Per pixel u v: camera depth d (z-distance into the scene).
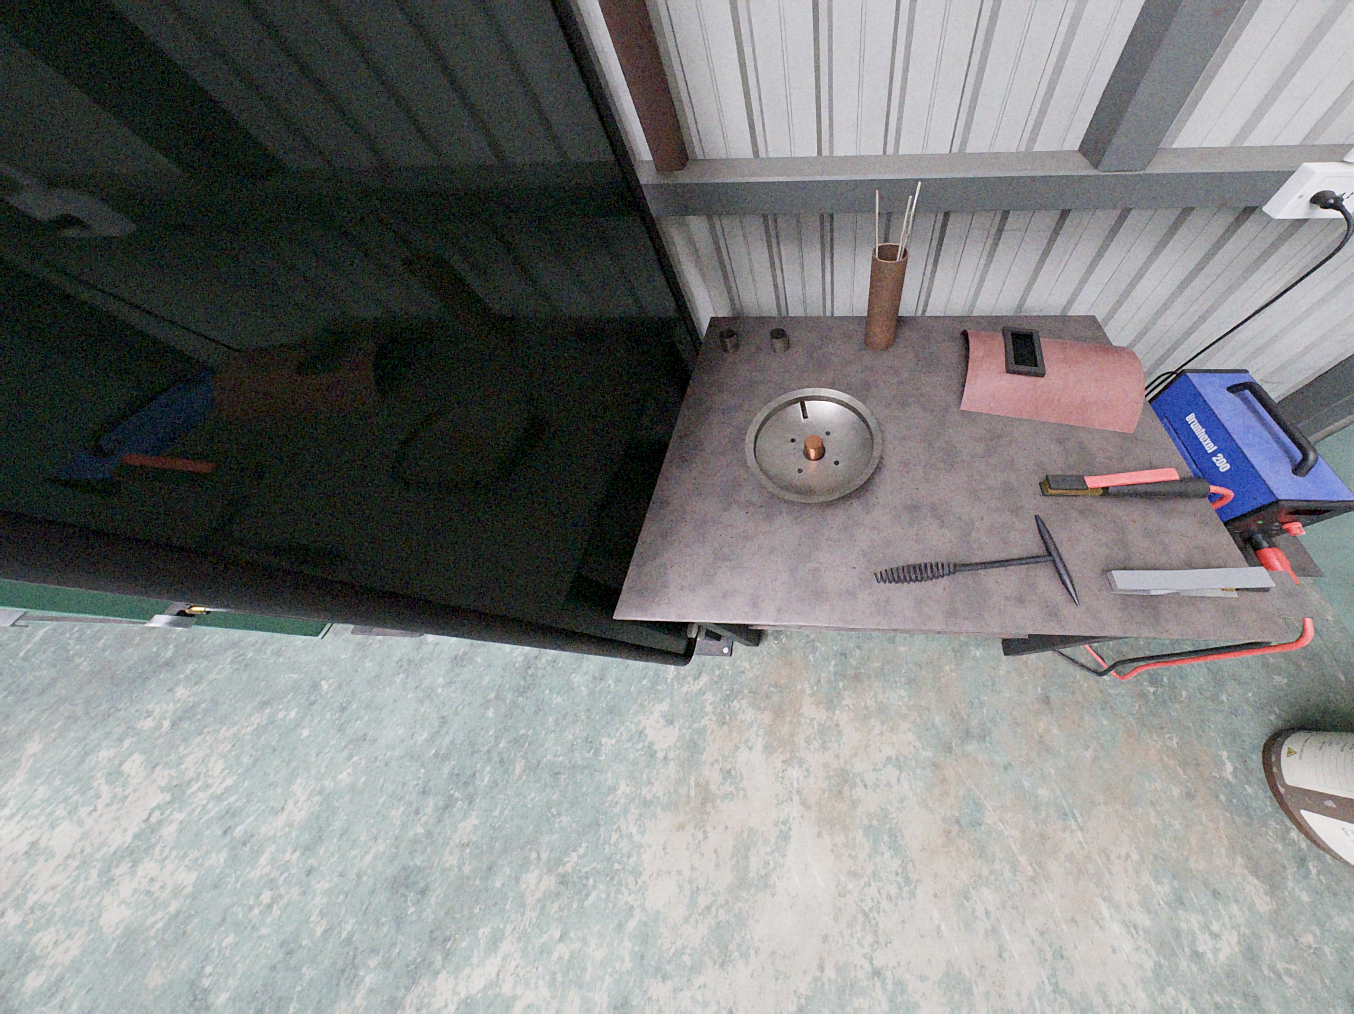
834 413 0.666
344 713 1.111
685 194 0.672
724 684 1.123
